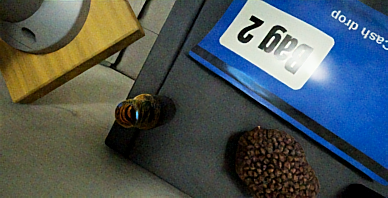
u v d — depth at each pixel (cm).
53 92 23.2
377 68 11.8
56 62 15.0
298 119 13.0
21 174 9.6
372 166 12.2
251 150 10.7
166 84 15.4
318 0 12.8
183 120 15.1
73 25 14.1
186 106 15.1
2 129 12.2
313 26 12.4
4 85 18.4
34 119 15.2
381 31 12.2
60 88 26.0
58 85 16.4
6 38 14.3
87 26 14.8
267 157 10.0
